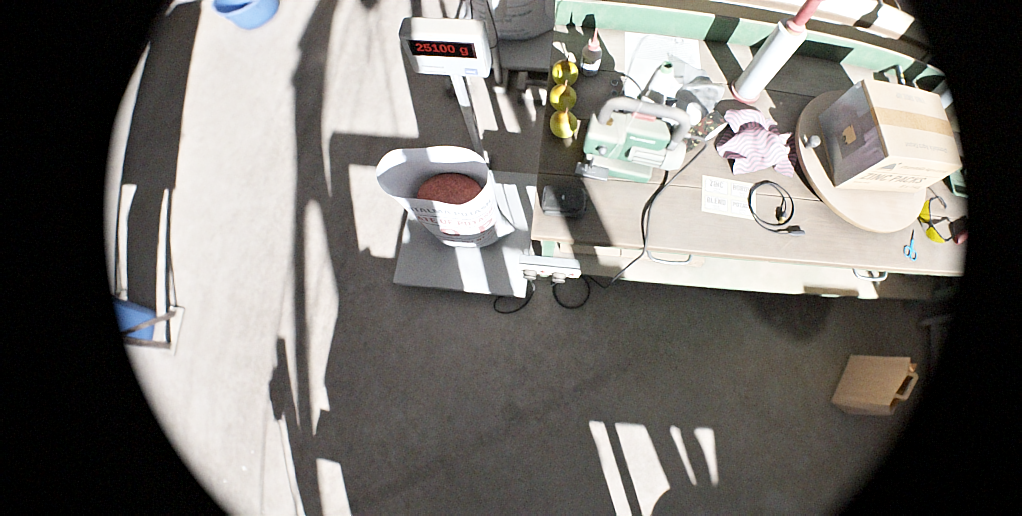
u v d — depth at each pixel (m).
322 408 1.585
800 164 0.982
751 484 1.472
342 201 1.904
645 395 1.606
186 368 1.622
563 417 1.581
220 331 1.687
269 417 1.565
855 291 1.542
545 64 2.039
